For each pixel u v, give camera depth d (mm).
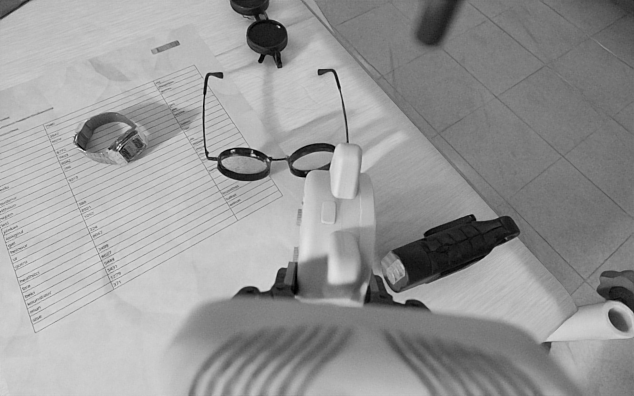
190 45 424
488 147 1123
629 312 335
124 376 271
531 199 1051
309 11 467
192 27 437
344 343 71
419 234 341
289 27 451
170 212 331
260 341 70
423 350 70
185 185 344
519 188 1065
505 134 1151
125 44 418
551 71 1293
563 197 1063
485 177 1073
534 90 1245
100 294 295
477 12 1407
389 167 371
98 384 267
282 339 71
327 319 77
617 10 1479
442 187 365
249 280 309
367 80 421
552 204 1049
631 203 1071
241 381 67
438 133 1135
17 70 389
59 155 348
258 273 312
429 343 72
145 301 295
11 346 273
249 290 202
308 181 244
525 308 316
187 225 327
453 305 313
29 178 335
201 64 413
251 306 80
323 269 219
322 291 227
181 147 362
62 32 418
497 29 1372
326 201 224
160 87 393
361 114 399
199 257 315
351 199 229
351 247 202
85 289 296
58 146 352
